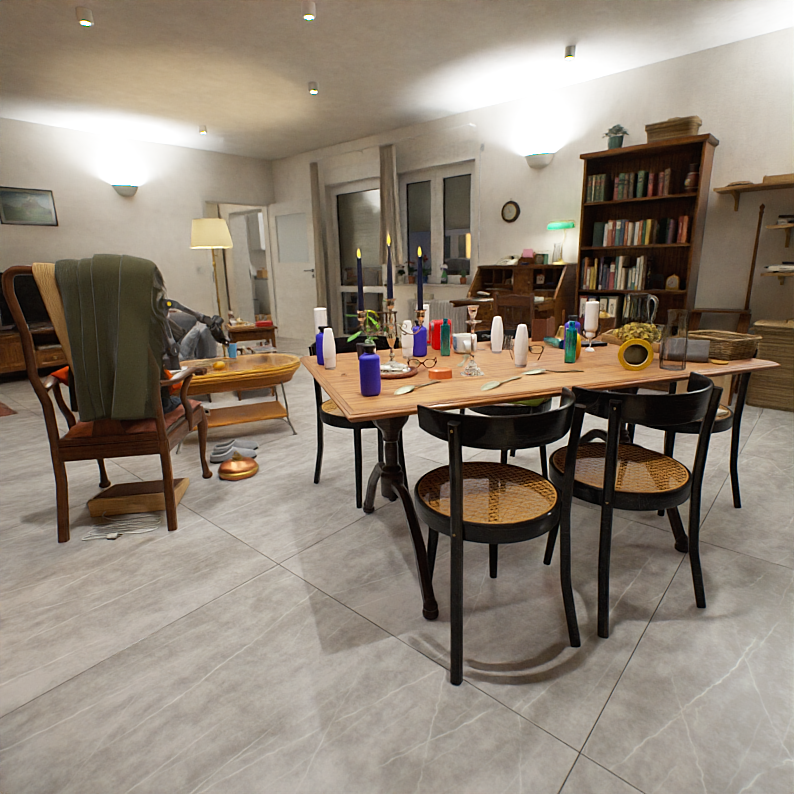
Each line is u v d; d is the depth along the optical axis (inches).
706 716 49.88
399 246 239.29
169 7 120.44
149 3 118.47
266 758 46.68
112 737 49.22
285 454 121.01
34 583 73.69
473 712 50.83
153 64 153.71
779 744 46.95
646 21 133.78
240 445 122.32
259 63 154.57
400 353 84.61
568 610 58.49
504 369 70.25
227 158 277.06
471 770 45.11
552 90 184.59
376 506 94.05
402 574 73.41
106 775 45.59
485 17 128.95
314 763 46.09
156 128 223.89
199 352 166.56
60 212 222.77
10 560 79.71
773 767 44.88
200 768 45.94
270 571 74.95
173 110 198.82
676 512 77.82
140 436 84.99
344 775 44.95
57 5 118.69
